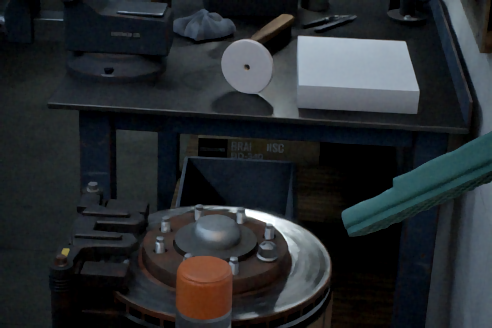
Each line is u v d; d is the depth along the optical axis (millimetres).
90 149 2090
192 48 2326
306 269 1632
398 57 2191
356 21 2542
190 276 1294
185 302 1304
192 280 1290
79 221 1648
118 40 2143
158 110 2018
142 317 1530
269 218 1772
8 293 3136
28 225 3501
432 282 2522
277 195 3084
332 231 3068
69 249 1575
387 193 467
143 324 1531
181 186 2892
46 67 4786
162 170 3319
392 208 465
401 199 460
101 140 2081
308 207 3193
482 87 2011
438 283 2422
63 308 1550
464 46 2262
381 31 2483
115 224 1654
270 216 1779
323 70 2105
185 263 1320
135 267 1617
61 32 2162
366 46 2243
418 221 2109
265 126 2060
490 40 1927
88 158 2098
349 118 2016
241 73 2094
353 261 2923
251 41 2065
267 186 3076
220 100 2069
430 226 2112
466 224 2093
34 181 3784
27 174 3831
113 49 2151
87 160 2099
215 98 2077
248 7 2519
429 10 2644
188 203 3027
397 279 2196
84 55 2162
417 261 2144
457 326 2122
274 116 2011
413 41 2429
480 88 2032
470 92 2146
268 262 1598
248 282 1561
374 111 2047
